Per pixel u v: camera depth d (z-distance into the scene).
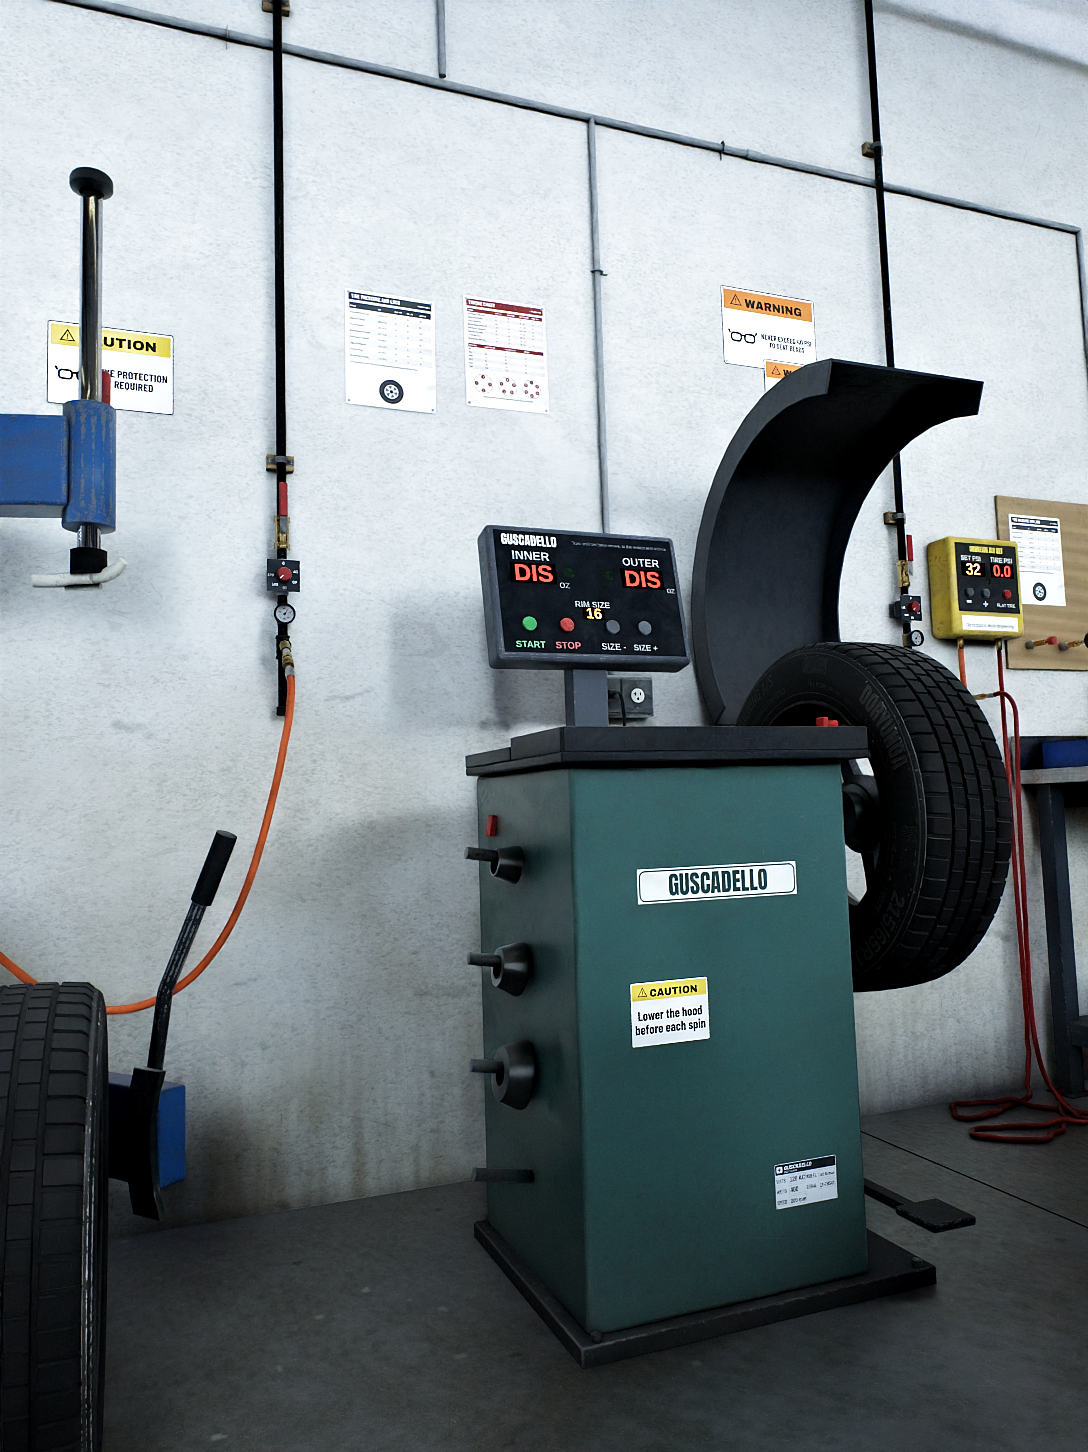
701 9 2.913
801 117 3.006
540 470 2.604
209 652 2.277
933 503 3.050
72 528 1.793
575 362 2.668
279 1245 2.046
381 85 2.545
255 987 2.247
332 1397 1.504
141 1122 1.612
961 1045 2.907
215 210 2.371
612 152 2.765
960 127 3.227
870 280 3.042
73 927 2.131
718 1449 1.355
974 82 3.267
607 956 1.654
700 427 2.785
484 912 2.066
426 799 2.421
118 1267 1.968
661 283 2.783
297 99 2.465
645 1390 1.497
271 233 2.413
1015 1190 2.214
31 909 2.106
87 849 2.153
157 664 2.236
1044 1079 2.775
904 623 2.926
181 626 2.261
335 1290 1.844
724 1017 1.719
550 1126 1.733
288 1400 1.500
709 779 1.750
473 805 2.461
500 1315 1.734
